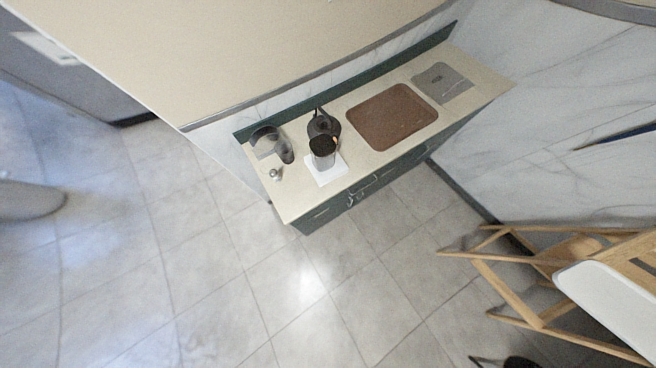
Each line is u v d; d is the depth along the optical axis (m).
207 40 0.522
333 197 0.843
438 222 1.628
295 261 1.513
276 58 0.648
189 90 0.590
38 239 1.625
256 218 1.655
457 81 0.977
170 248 1.568
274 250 1.548
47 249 1.595
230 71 0.604
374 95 0.963
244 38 0.558
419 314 1.374
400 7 0.783
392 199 1.713
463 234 1.589
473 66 1.019
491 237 1.330
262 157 0.819
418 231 1.599
